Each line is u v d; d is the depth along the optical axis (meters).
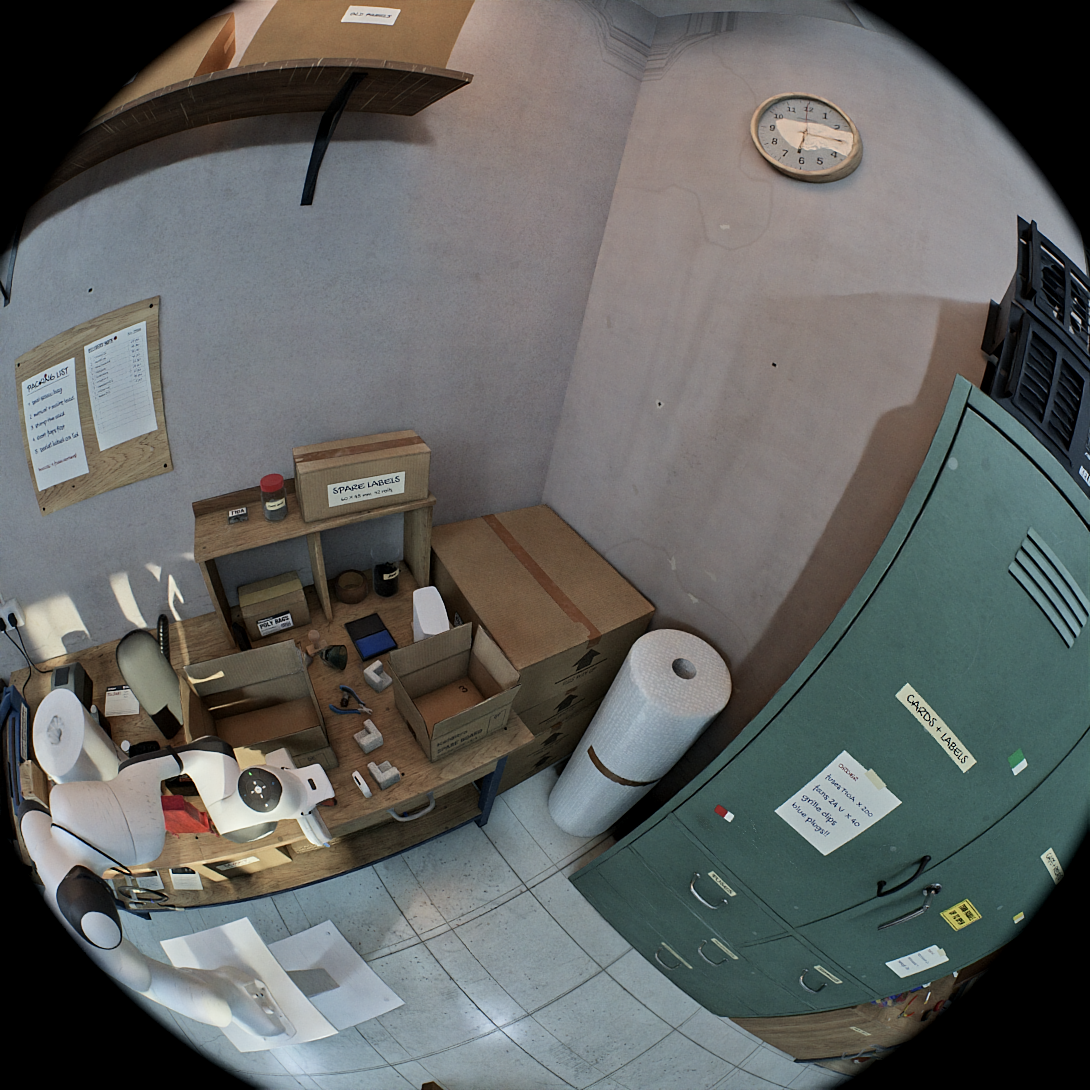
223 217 0.548
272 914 0.916
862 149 0.455
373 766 0.848
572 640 1.201
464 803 1.436
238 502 0.982
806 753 0.548
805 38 0.293
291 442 1.025
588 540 1.624
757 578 1.099
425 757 0.950
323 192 0.670
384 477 1.069
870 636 0.451
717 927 0.748
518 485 1.668
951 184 0.311
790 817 0.575
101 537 0.707
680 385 1.157
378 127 0.619
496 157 0.843
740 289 0.917
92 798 0.175
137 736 0.662
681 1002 0.885
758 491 1.045
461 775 0.938
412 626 1.258
